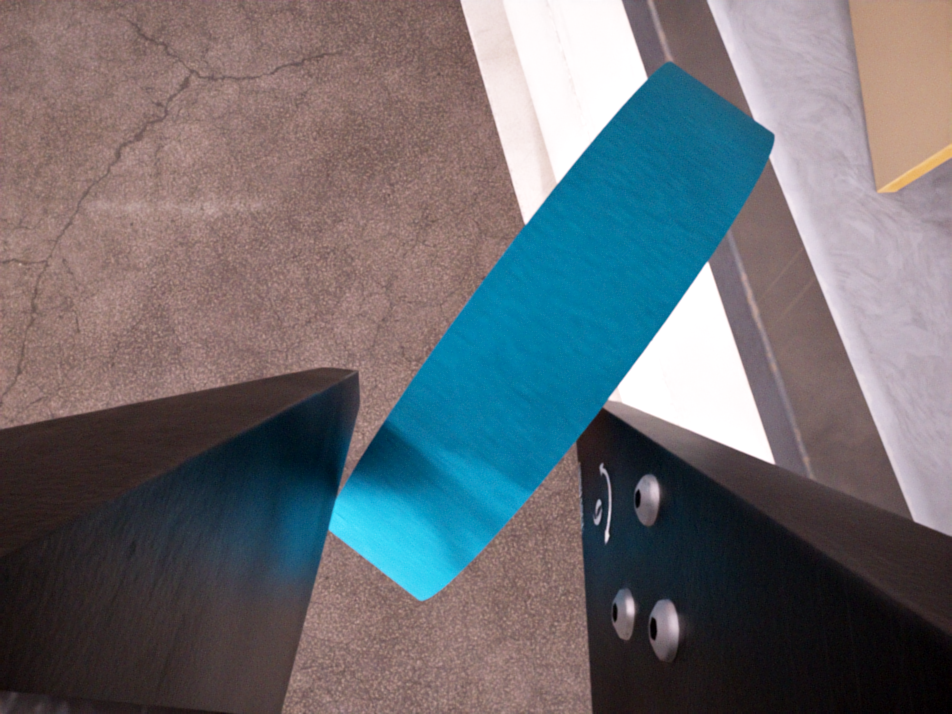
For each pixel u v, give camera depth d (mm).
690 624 59
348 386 107
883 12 251
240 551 58
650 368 463
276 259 1157
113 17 1237
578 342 87
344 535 119
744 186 96
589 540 102
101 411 57
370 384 1118
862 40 265
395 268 1150
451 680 1042
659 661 66
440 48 1214
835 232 259
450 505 96
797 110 268
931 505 242
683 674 59
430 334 1130
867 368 251
